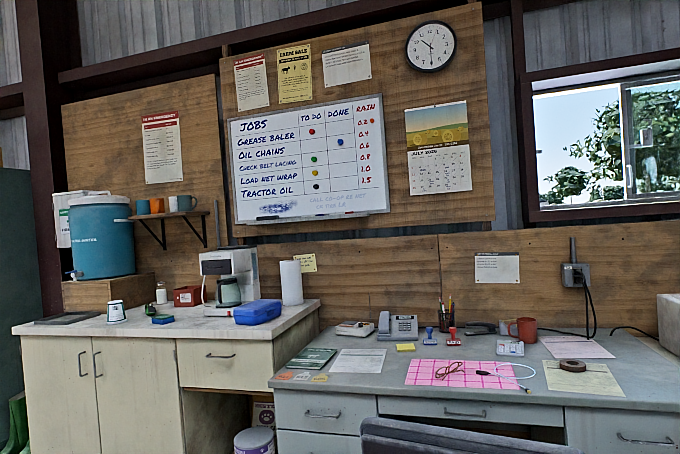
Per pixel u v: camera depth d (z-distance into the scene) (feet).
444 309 6.348
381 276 6.782
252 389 5.425
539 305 6.080
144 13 8.818
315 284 7.142
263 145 7.310
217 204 7.666
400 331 6.038
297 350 6.115
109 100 8.323
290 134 7.144
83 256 7.179
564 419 3.932
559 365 4.566
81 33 9.362
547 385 4.093
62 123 8.727
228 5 8.202
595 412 3.812
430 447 2.469
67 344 6.385
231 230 8.404
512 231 6.148
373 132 6.702
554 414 3.917
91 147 8.517
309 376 4.787
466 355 5.113
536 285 6.081
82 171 8.618
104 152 8.419
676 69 5.930
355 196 6.840
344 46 6.811
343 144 6.864
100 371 6.206
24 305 8.495
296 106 7.117
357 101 6.760
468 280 6.369
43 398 6.593
